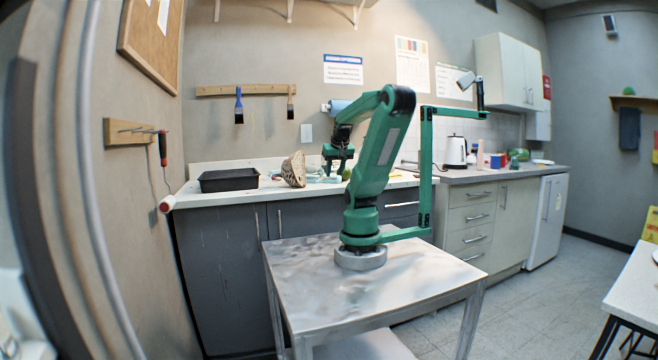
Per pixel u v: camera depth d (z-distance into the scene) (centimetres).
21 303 16.7
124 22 46.9
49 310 20.0
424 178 90.4
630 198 182.3
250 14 147.8
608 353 82.8
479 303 75.7
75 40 28.9
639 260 54.2
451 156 175.1
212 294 111.2
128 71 58.1
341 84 175.9
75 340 23.8
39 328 18.1
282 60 160.2
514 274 199.1
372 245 86.6
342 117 87.8
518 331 130.8
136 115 67.5
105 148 47.0
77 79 27.4
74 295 28.3
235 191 116.0
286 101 165.5
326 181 131.1
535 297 161.0
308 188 119.4
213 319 112.8
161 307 72.7
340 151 93.3
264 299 120.1
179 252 103.7
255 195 109.1
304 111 170.5
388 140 68.2
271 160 166.3
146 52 68.3
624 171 188.8
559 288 164.0
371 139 69.3
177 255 109.0
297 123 170.2
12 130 16.0
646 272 46.0
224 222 108.9
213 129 153.0
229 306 114.7
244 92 154.2
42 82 21.9
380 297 68.2
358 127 184.8
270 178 151.4
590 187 234.3
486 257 169.7
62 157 29.8
